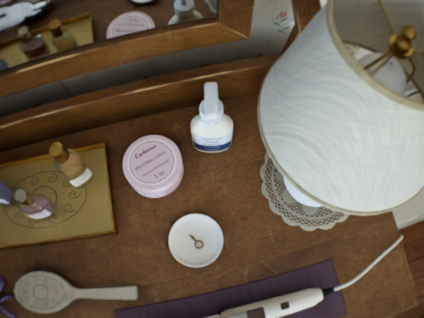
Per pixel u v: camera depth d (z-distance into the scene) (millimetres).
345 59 251
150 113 636
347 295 520
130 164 562
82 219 559
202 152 615
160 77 574
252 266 541
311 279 527
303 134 322
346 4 340
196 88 600
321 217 570
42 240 543
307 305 481
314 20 299
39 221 556
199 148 600
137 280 531
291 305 477
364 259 542
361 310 509
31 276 498
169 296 522
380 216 570
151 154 568
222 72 579
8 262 532
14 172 589
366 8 349
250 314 451
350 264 540
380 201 334
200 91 611
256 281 528
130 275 533
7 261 533
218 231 552
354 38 427
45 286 492
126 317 502
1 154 612
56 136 620
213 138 559
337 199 343
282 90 341
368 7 347
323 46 272
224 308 492
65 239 535
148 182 550
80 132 630
